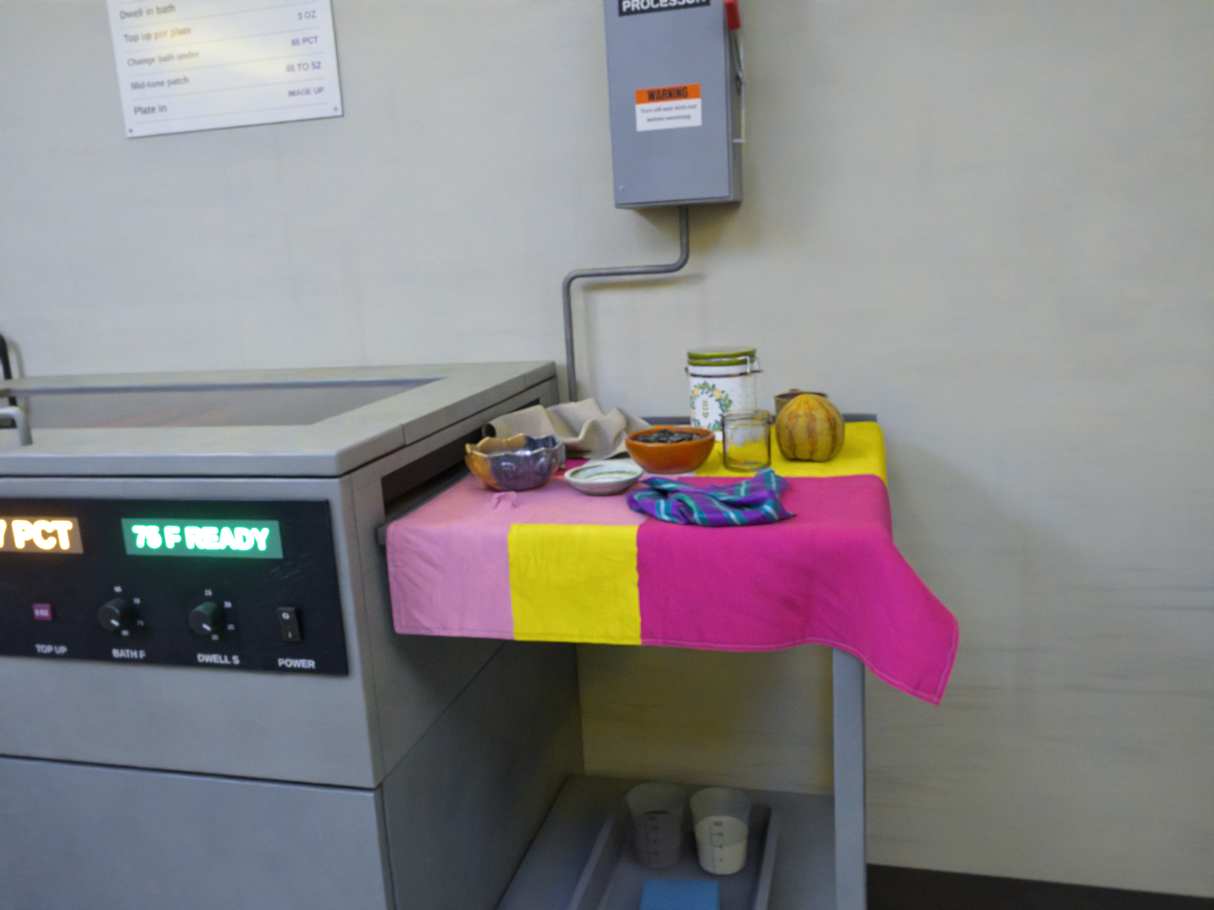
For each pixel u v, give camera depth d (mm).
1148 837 1689
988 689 1705
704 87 1491
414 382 1790
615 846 1556
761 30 1575
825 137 1585
